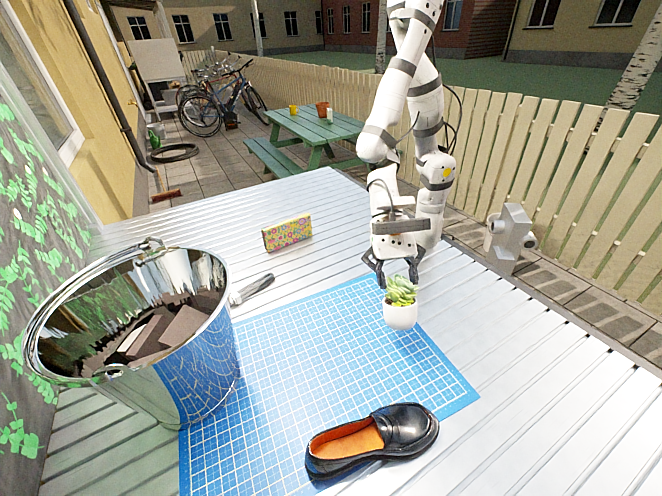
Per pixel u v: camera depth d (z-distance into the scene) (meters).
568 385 0.639
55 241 0.921
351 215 1.256
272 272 0.983
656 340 1.664
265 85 6.749
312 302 0.863
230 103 5.371
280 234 1.056
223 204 1.394
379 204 0.632
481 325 0.773
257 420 0.608
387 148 0.707
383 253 0.661
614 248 1.837
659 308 1.719
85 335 0.541
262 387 0.664
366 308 0.835
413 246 0.677
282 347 0.745
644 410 0.601
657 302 1.718
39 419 0.595
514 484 0.507
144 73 6.061
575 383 0.652
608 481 0.504
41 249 0.829
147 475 0.543
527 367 0.675
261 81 6.913
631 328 1.735
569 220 1.994
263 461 0.549
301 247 1.093
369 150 0.688
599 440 0.553
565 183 1.942
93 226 1.215
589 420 0.581
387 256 0.661
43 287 0.772
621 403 0.603
